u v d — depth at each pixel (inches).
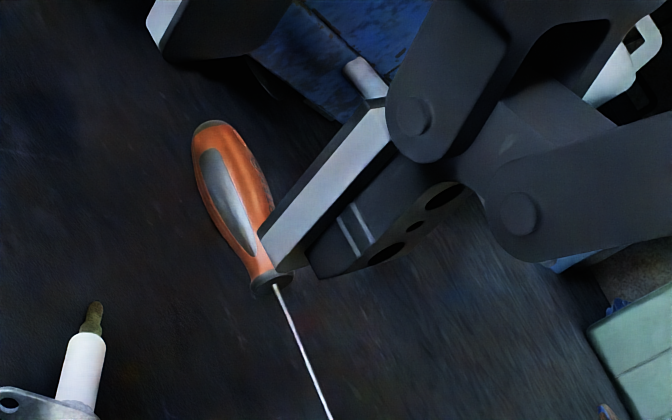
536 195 4.46
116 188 13.59
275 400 14.43
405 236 5.84
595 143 4.18
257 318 15.44
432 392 21.58
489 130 4.85
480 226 39.73
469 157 4.97
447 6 4.64
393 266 24.40
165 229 14.25
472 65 4.59
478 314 30.25
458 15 4.60
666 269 73.16
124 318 11.95
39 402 9.00
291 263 6.18
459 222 35.96
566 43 5.11
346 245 5.80
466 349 26.46
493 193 4.64
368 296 21.22
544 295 45.35
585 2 4.54
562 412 33.77
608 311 66.25
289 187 20.44
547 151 4.37
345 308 19.45
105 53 15.76
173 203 14.98
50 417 9.10
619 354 49.28
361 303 20.52
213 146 15.78
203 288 14.32
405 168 5.32
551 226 4.43
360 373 18.21
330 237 5.89
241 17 6.69
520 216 4.47
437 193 5.39
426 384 21.51
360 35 20.12
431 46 4.76
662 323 48.78
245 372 14.05
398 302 23.05
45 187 11.97
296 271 18.12
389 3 19.55
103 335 11.35
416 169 5.26
